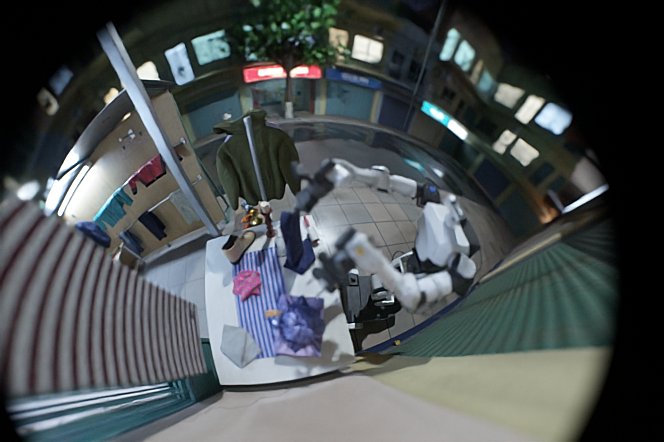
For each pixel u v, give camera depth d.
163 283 1.761
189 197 0.668
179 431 0.202
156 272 1.831
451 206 0.327
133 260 1.718
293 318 0.729
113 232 0.970
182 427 0.233
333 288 0.599
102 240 0.799
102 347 0.094
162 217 1.397
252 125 0.557
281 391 0.761
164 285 1.750
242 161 0.809
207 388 0.691
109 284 0.152
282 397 0.653
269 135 0.667
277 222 1.088
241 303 0.891
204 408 0.453
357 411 0.348
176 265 1.856
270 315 0.814
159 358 0.276
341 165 0.495
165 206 1.279
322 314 0.793
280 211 2.096
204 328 1.563
